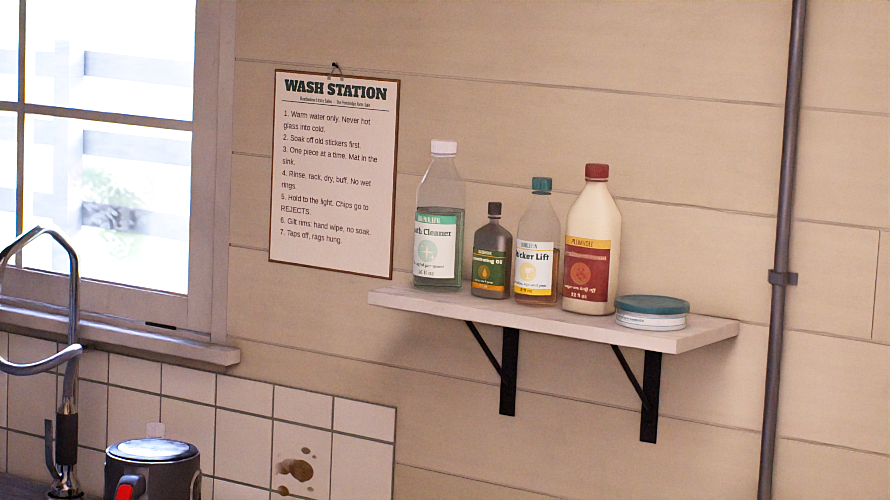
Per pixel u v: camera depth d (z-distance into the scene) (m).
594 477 2.678
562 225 2.667
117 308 3.137
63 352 2.908
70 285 3.102
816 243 2.469
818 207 2.463
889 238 2.416
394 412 2.846
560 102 2.650
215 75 2.981
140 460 2.756
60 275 3.203
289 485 2.965
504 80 2.697
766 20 2.477
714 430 2.572
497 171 2.715
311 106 2.875
